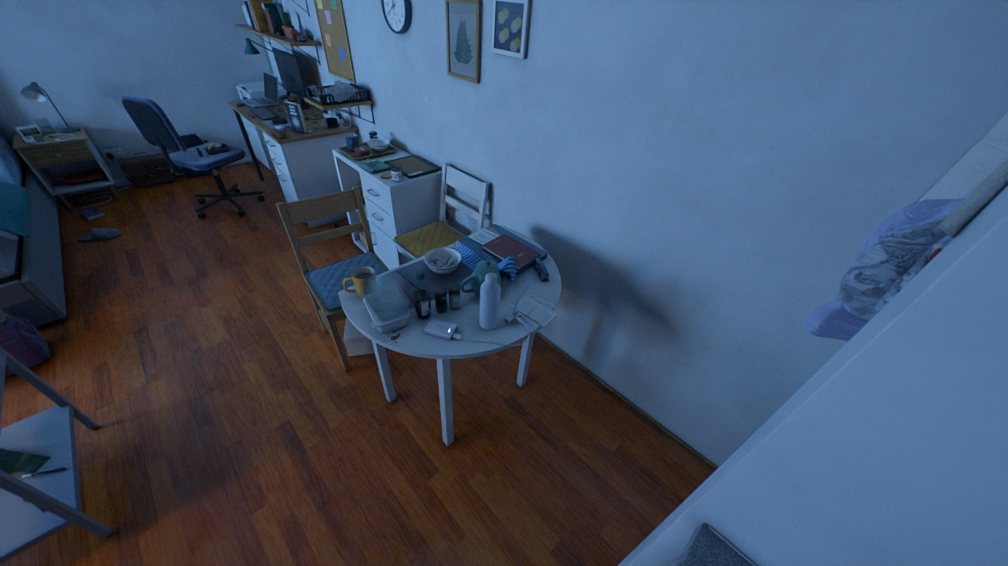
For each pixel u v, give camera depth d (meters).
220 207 3.252
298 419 1.744
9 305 1.922
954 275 0.323
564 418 1.834
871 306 0.480
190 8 3.185
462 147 2.062
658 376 1.709
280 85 3.821
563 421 1.821
